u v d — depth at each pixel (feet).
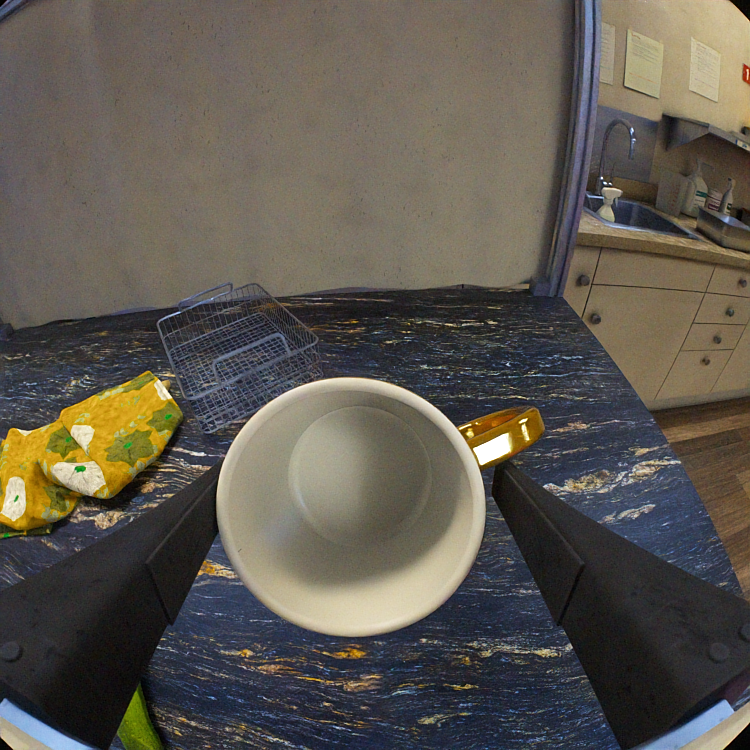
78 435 1.618
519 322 2.399
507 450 0.375
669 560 1.079
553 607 0.238
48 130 1.717
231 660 0.954
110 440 1.609
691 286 3.379
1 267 2.361
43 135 1.728
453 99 1.914
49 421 1.808
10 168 1.824
